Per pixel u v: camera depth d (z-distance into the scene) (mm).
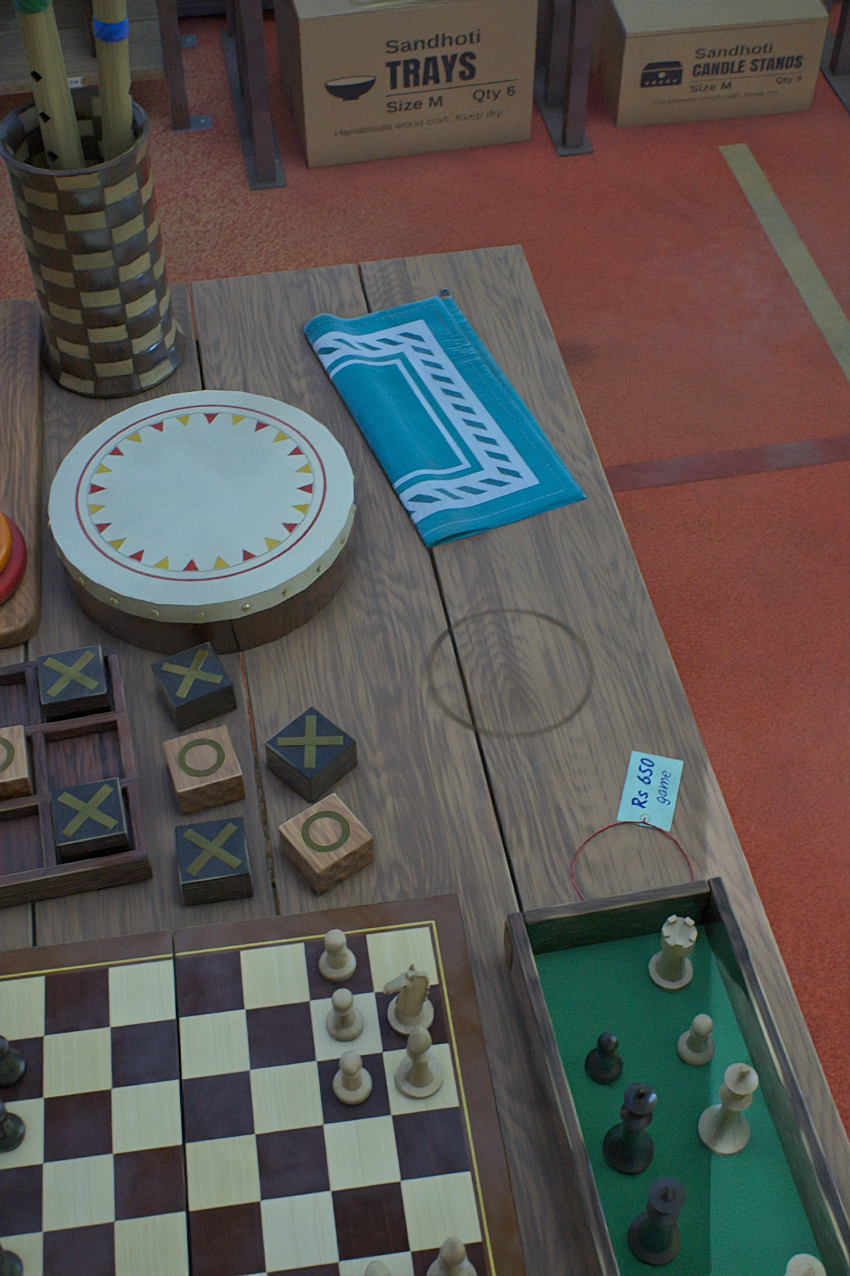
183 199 2564
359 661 969
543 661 967
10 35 2662
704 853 879
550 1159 769
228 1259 716
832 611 1990
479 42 2506
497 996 825
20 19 938
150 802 904
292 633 984
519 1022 815
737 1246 736
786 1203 749
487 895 863
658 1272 729
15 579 979
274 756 900
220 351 1156
